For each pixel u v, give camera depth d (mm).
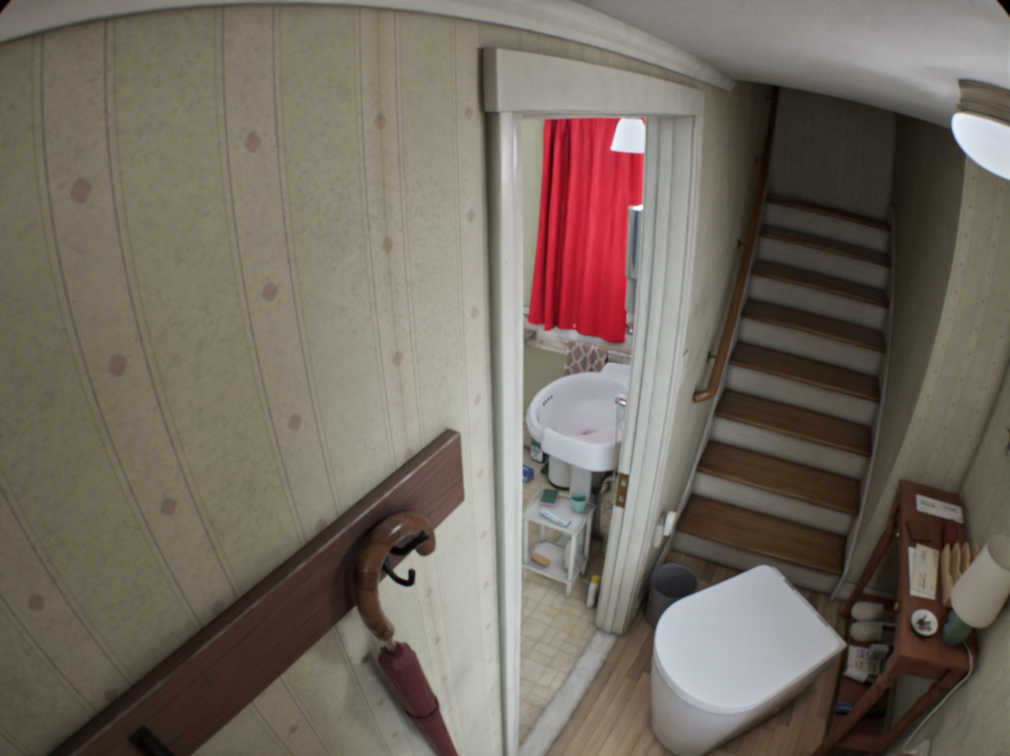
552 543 2640
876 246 3007
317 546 470
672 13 604
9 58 153
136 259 278
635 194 2461
